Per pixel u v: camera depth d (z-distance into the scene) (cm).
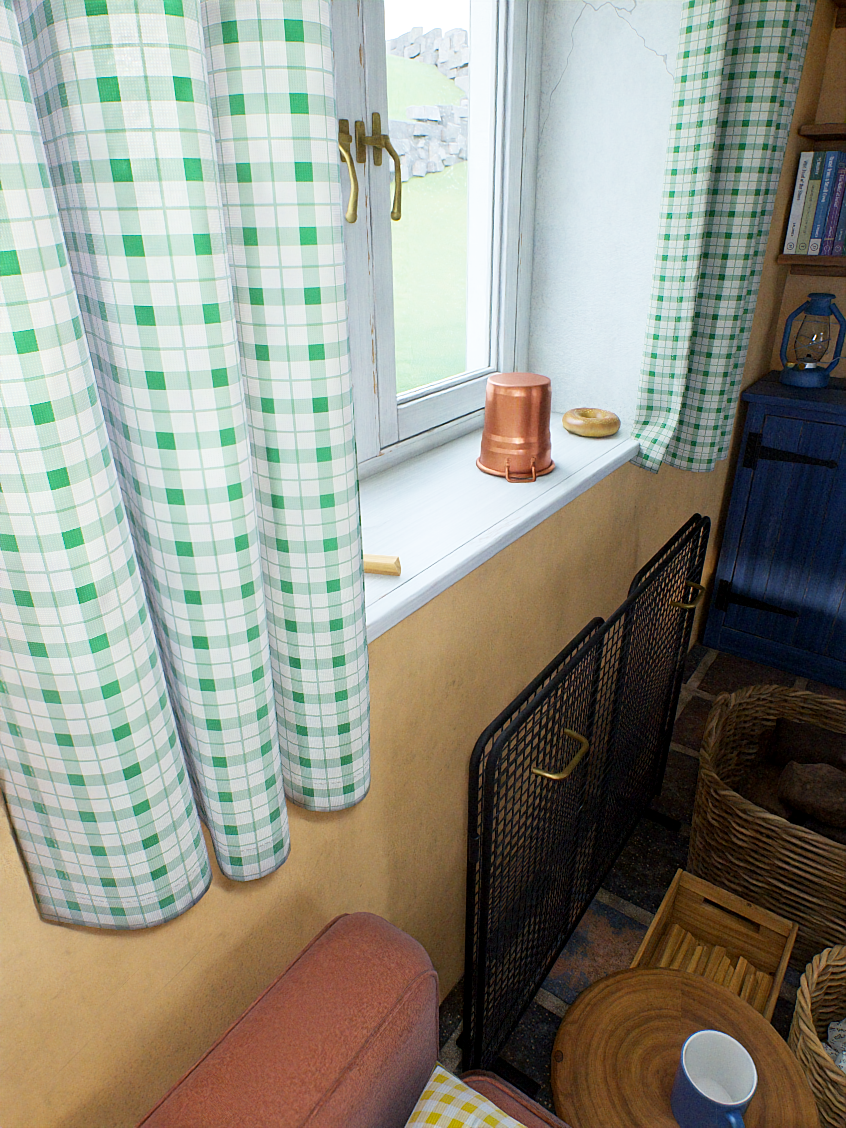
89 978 56.0
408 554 84.4
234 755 44.6
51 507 31.6
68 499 32.0
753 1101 81.9
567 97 117.4
